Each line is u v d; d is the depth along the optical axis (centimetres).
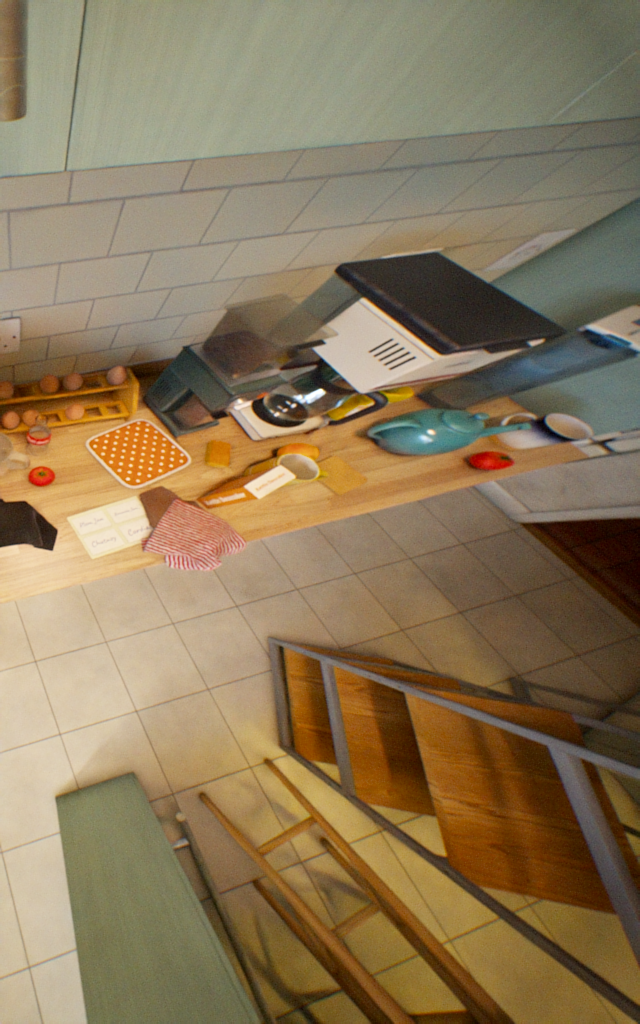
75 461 66.7
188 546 54.5
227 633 128.4
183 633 128.2
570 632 129.5
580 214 56.1
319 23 9.1
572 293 64.0
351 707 97.6
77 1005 85.9
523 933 57.4
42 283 44.0
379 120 12.1
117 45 8.6
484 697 83.1
